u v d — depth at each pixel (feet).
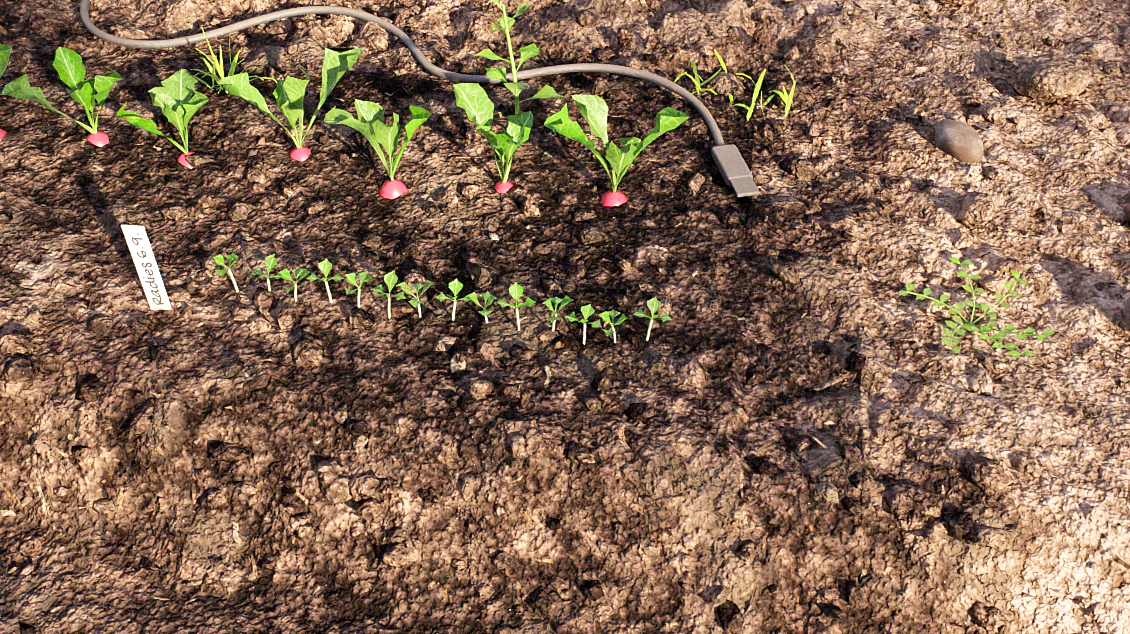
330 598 2.663
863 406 2.752
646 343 2.912
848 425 2.710
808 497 2.594
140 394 2.803
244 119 3.699
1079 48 4.151
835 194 3.423
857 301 3.025
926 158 3.555
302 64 3.998
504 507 2.641
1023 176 3.473
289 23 4.306
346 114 3.200
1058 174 3.517
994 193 3.446
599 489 2.626
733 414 2.743
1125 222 3.360
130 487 2.784
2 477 2.830
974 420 2.700
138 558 2.748
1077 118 3.735
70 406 2.806
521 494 2.642
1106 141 3.646
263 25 4.257
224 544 2.748
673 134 3.681
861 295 3.048
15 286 3.067
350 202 3.382
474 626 2.621
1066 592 2.520
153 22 4.225
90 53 4.021
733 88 3.899
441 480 2.687
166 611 2.653
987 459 2.583
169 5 4.211
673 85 3.844
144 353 2.870
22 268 3.128
